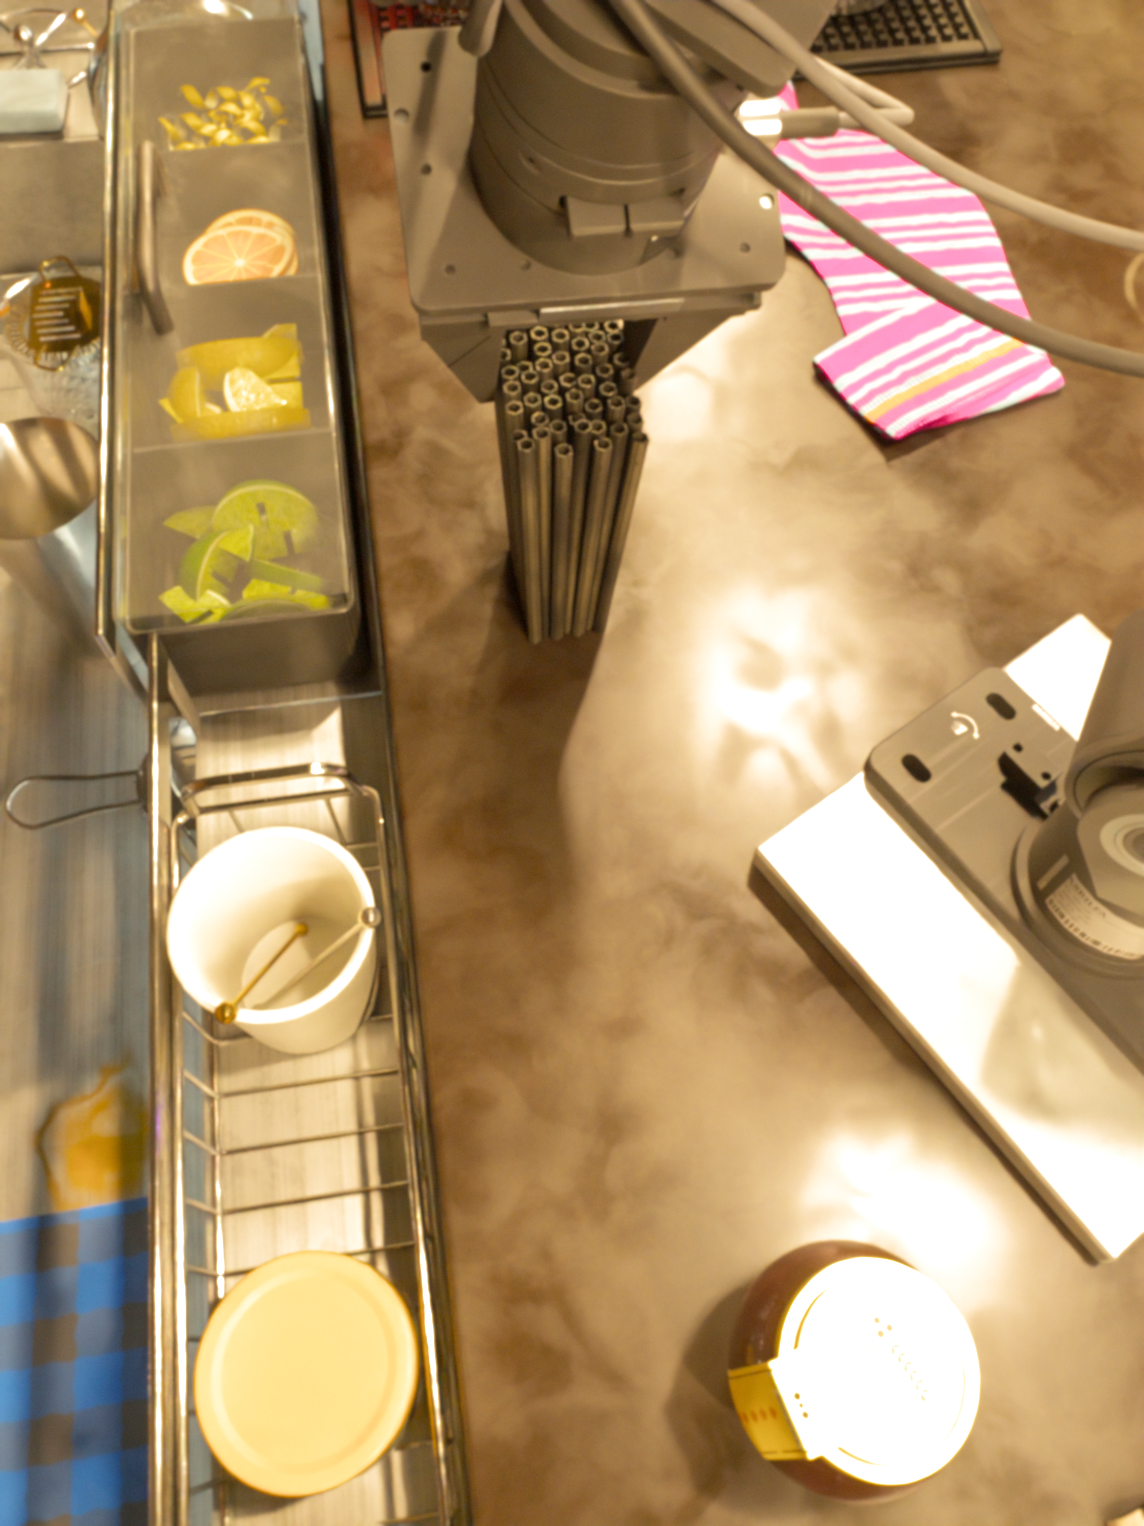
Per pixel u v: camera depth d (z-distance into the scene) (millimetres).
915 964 448
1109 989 434
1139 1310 410
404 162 316
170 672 539
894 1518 382
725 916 470
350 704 595
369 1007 510
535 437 393
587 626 525
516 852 481
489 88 266
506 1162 428
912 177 658
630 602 535
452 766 497
